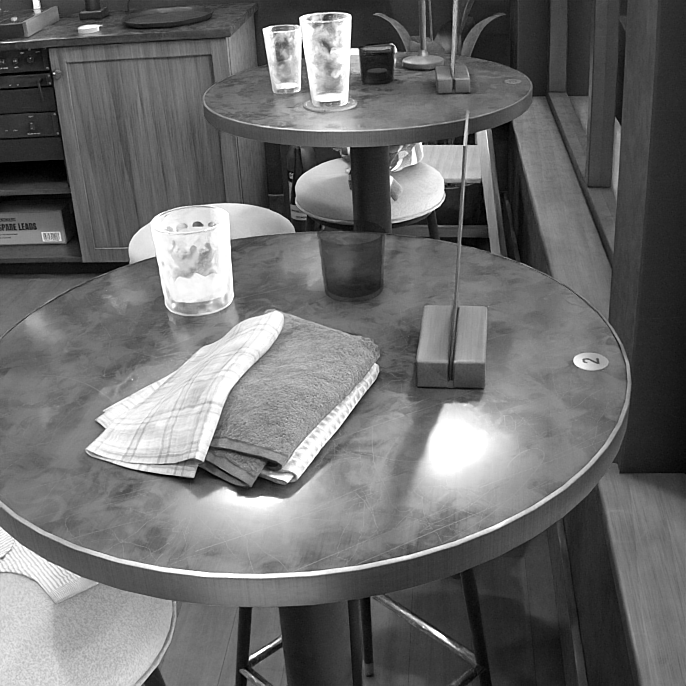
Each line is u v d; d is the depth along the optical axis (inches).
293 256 44.98
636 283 51.60
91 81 132.88
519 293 40.38
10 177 148.04
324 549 26.82
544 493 28.48
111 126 135.61
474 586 58.91
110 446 31.52
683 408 54.18
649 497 54.34
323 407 30.99
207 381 31.27
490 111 65.28
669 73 45.94
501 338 37.03
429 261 43.70
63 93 133.68
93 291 42.76
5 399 34.85
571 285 79.29
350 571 26.03
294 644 41.82
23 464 31.13
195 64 130.56
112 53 130.52
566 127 115.37
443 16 144.40
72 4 148.49
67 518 28.54
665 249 50.04
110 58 130.86
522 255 128.07
